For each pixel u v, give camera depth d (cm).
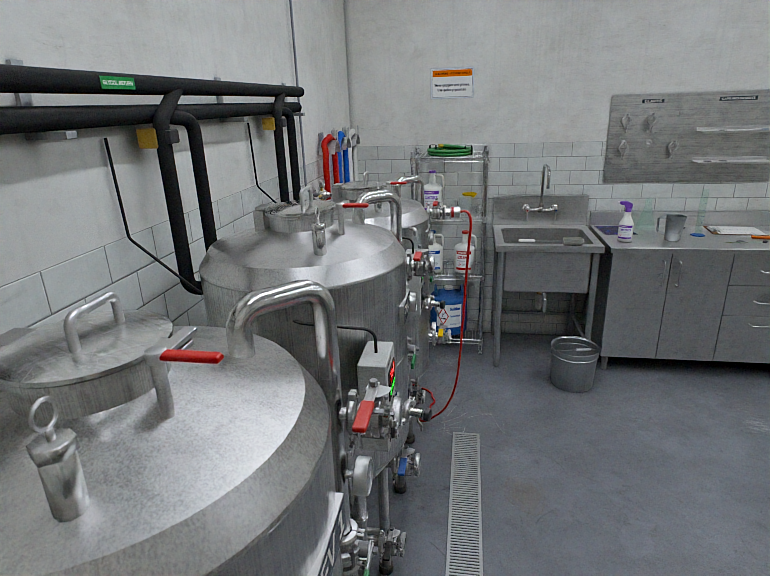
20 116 93.0
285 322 121.7
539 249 327.5
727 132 329.5
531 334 410.5
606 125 351.0
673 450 271.7
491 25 341.9
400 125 373.3
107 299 62.4
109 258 126.8
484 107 359.9
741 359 330.2
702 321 326.0
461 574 204.7
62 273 112.1
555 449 275.8
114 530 46.0
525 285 342.2
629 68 337.2
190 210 163.3
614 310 332.9
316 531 61.9
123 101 130.6
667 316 328.6
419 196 242.1
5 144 97.6
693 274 317.1
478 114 362.1
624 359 366.6
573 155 361.0
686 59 330.2
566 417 302.9
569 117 353.1
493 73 351.6
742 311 319.8
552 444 279.8
